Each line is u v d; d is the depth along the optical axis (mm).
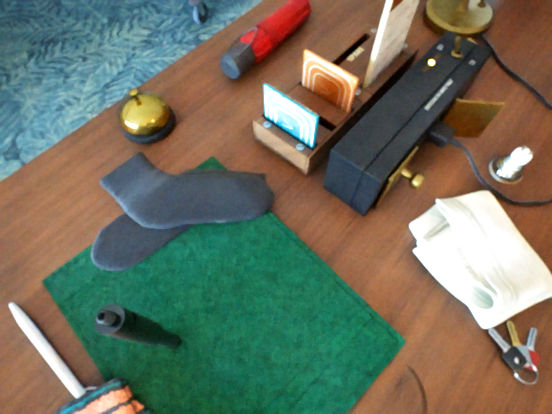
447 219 460
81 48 1976
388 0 411
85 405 346
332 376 379
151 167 503
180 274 432
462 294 406
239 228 462
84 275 431
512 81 598
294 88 527
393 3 415
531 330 404
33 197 488
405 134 426
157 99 519
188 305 415
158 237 447
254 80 598
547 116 561
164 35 2032
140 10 2142
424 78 471
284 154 504
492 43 645
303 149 473
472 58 490
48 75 1874
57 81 1853
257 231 460
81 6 2159
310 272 434
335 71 466
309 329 402
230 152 526
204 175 482
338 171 437
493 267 411
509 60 623
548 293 398
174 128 547
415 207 482
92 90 1822
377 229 467
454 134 529
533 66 616
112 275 432
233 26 666
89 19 2099
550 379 382
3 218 473
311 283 428
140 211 455
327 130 489
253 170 511
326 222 471
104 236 447
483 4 660
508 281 395
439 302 421
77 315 409
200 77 601
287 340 396
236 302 416
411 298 423
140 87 589
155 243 443
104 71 1889
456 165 516
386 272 439
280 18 605
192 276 431
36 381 380
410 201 487
